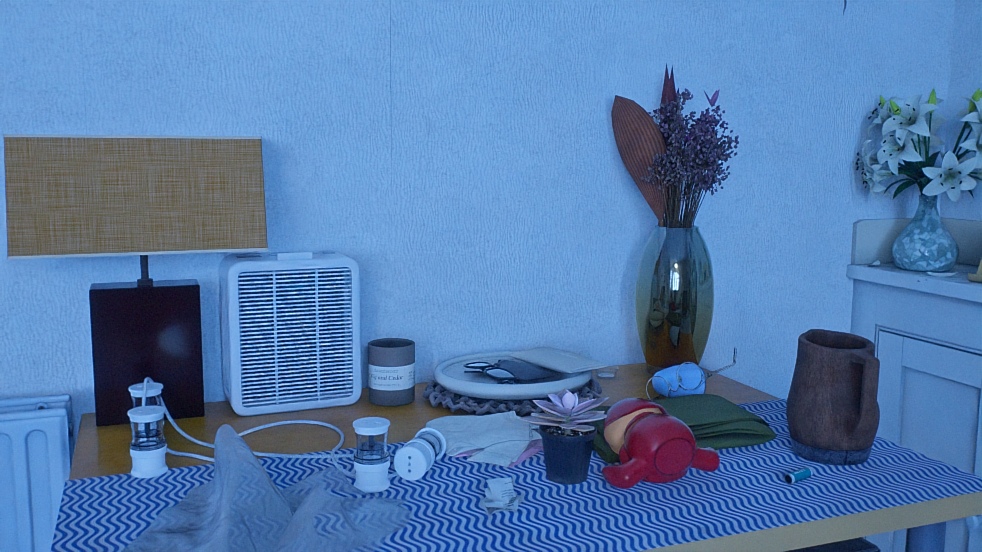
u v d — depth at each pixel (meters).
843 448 1.316
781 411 1.598
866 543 1.311
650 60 1.911
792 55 2.037
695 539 1.075
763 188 2.055
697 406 1.496
